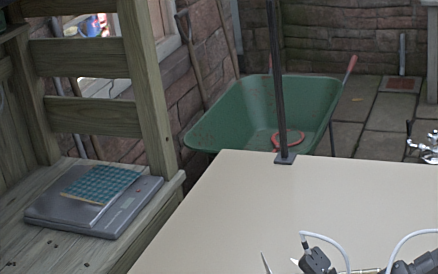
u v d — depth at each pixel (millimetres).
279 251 1451
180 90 3263
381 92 4408
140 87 1801
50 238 1723
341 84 3053
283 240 1489
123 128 1976
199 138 2828
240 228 1561
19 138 2068
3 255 1668
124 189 1856
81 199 1815
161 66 3134
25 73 1976
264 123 3303
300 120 3222
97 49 1864
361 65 4723
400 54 4492
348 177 1710
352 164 1771
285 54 4958
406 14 4374
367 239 1442
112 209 1774
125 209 1765
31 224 1804
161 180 1901
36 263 1617
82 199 1814
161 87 1844
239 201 1677
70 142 2414
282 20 4831
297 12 4730
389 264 947
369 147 3673
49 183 2028
